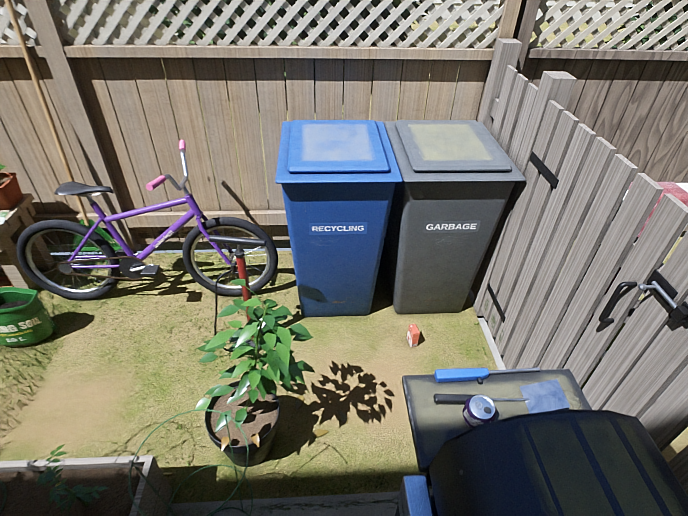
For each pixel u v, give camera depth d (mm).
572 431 734
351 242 1962
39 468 1394
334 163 1742
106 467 1415
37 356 2072
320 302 2236
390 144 1967
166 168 2385
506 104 1954
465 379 1050
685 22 2069
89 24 1902
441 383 1050
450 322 2313
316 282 2130
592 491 660
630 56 2124
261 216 2584
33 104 2118
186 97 2145
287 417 1861
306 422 1835
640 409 1158
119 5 1863
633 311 1209
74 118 2134
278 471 1682
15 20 1839
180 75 2076
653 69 2210
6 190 2182
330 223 1878
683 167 2602
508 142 1943
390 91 2191
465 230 1954
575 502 650
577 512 640
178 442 1762
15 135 2212
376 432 1818
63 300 2366
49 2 1836
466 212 1882
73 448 1729
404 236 1963
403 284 2179
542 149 1641
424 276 2148
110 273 2283
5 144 2237
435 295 2254
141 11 1883
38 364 2037
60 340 2152
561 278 1531
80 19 6054
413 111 2267
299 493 1621
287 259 2689
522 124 1799
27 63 1935
